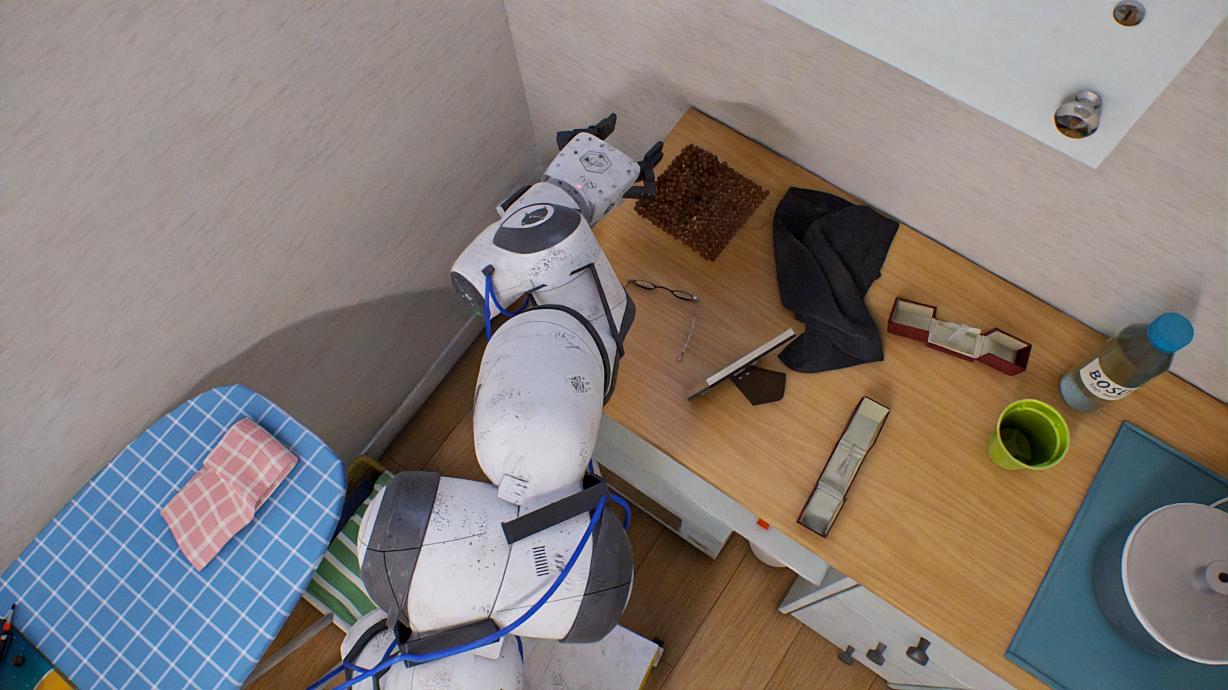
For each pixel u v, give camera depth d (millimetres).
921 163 1176
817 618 1676
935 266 1280
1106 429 1177
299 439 1201
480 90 1594
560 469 649
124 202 1041
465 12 1423
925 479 1162
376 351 1801
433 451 2090
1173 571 1000
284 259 1371
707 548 1782
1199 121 857
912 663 1449
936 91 1049
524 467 642
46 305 1023
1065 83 662
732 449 1189
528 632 647
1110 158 967
